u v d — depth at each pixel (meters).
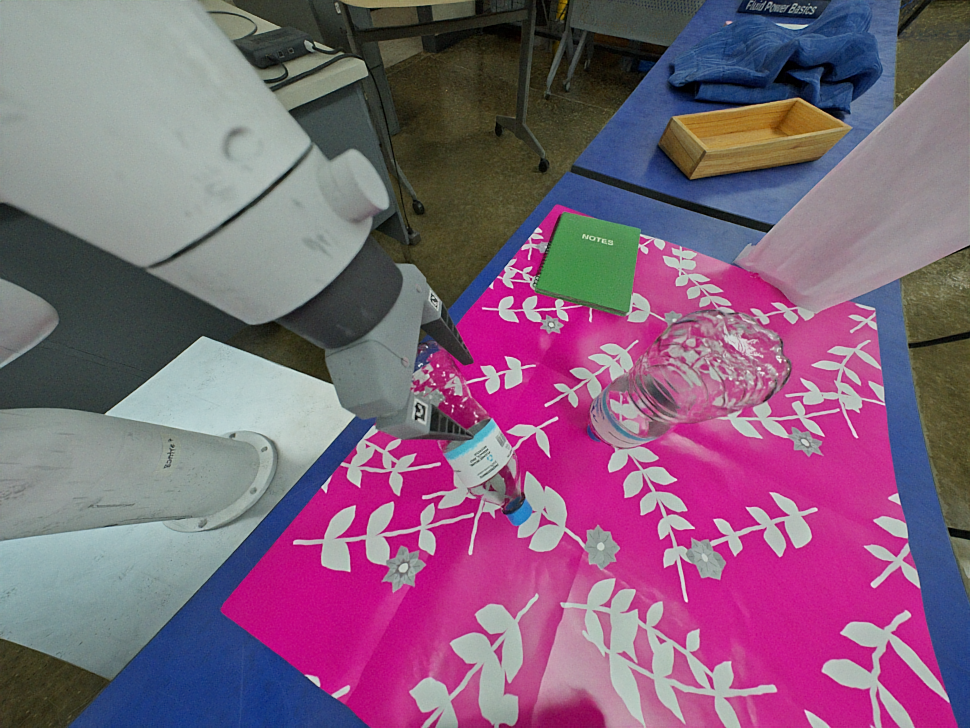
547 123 2.305
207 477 0.309
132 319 0.694
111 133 0.065
